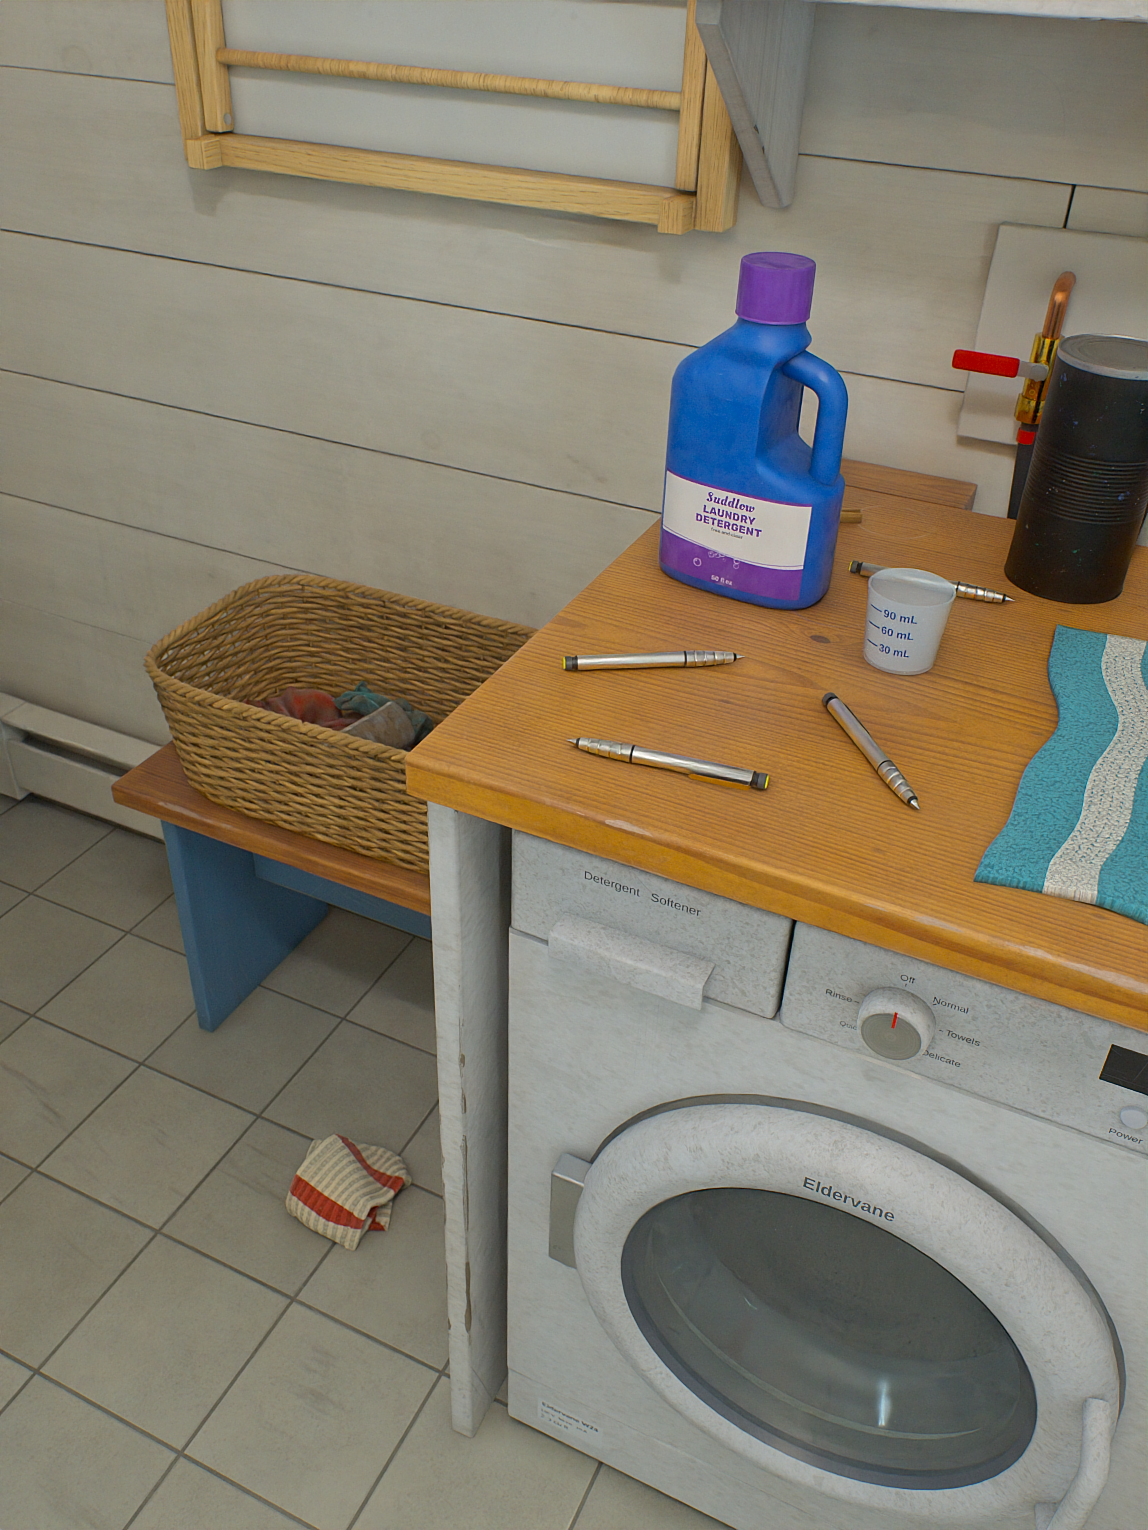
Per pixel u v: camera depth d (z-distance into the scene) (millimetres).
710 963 918
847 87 1192
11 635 2158
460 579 1682
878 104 1187
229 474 1766
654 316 1384
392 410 1596
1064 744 909
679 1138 984
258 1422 1408
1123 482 1041
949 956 767
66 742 2113
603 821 834
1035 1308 895
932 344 1273
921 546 1190
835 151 1224
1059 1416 936
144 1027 1879
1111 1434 951
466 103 1344
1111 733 924
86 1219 1612
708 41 1006
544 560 1609
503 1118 1199
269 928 1938
